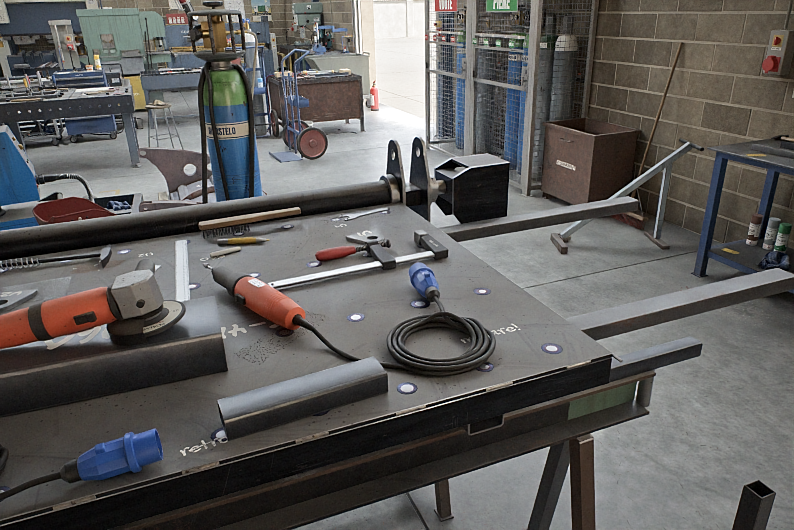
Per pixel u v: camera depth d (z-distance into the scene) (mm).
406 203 1984
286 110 7556
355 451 935
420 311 1242
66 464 796
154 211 1717
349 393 948
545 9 5782
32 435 909
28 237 1589
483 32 6150
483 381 1007
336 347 1100
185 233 1729
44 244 1599
